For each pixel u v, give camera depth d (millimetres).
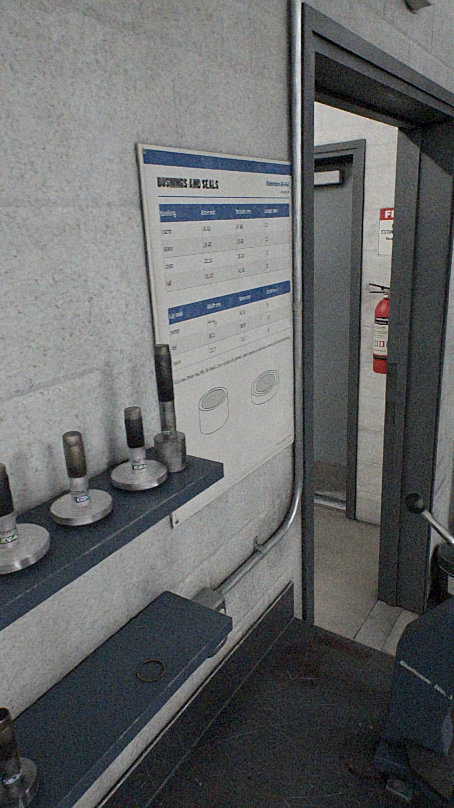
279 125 1008
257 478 1122
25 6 575
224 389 964
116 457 773
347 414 3275
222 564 1053
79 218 667
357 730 1048
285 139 1032
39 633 702
